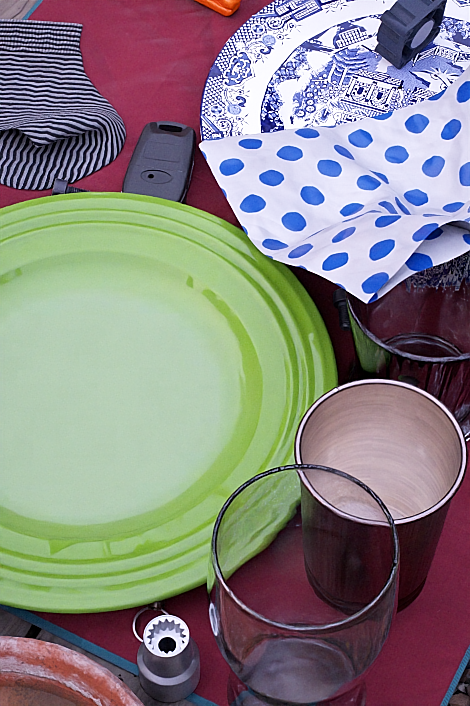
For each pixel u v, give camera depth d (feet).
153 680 2.615
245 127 3.302
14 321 3.067
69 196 3.170
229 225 3.129
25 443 2.916
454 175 3.220
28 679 2.656
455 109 3.284
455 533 2.843
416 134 3.307
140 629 2.742
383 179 3.247
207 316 3.064
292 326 2.997
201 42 3.517
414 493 2.762
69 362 3.014
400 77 3.421
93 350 3.029
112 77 3.459
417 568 2.631
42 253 3.111
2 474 2.880
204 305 3.072
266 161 3.184
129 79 3.456
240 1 3.545
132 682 2.693
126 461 2.894
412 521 2.437
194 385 2.985
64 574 2.717
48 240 3.123
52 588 2.697
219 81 3.362
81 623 2.749
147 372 3.001
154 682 2.615
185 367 3.007
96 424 2.938
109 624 2.748
